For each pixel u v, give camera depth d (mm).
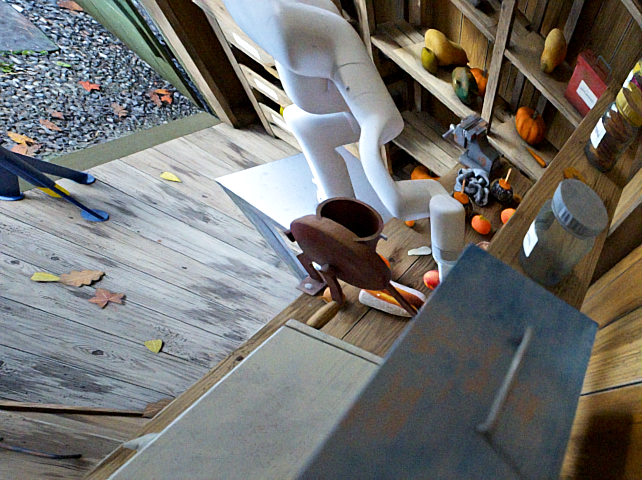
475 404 143
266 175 789
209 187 1201
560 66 1042
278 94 1187
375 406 119
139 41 1060
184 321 1035
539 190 430
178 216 1117
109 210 1019
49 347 859
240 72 1151
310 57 400
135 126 1137
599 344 417
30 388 820
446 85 1076
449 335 147
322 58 410
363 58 436
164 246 1068
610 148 521
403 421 123
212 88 1174
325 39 402
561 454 163
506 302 175
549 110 1313
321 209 406
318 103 588
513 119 1254
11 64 1000
